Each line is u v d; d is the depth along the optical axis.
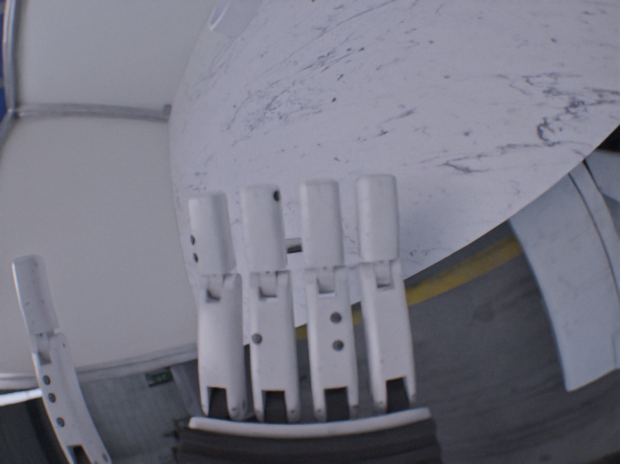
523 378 0.488
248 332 0.281
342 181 0.164
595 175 0.183
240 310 0.082
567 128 0.058
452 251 0.111
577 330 0.209
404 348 0.066
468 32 0.084
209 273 0.077
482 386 0.603
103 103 0.490
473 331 0.664
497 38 0.073
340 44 0.153
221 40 0.341
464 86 0.096
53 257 0.289
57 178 0.350
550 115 0.064
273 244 0.075
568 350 0.216
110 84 0.455
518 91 0.074
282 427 0.050
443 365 0.737
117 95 0.500
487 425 0.545
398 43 0.119
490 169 0.093
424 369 0.796
